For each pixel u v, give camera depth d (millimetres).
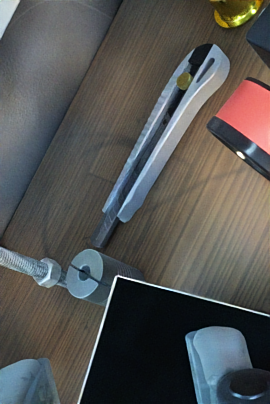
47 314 326
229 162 282
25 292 346
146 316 185
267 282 245
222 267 262
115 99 360
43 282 304
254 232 258
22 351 328
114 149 343
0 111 359
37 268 299
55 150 381
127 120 345
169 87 315
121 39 380
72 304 316
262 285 246
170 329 180
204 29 331
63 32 374
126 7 390
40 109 379
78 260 273
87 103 378
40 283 304
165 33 352
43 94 377
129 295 189
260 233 256
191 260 275
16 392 114
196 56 310
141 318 185
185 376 174
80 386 290
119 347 184
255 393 97
